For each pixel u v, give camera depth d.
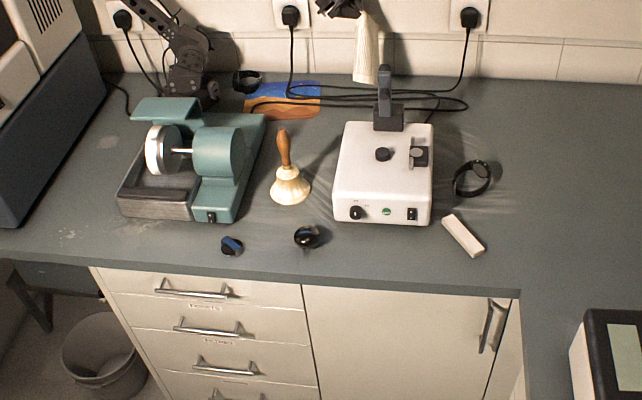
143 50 1.511
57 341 2.032
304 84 1.444
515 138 1.250
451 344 1.200
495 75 1.413
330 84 1.444
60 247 1.124
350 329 1.212
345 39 1.406
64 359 1.736
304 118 1.352
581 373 0.785
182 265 1.070
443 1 1.253
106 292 1.256
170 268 1.083
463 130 1.281
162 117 1.086
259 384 1.463
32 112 1.168
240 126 1.268
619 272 0.981
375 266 1.035
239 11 1.344
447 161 1.214
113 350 1.953
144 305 1.270
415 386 1.353
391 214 1.066
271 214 1.144
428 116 1.325
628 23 1.215
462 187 1.157
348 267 1.038
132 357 1.745
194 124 1.185
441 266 1.023
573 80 1.386
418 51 1.399
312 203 1.157
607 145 1.214
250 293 1.170
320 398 1.472
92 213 1.185
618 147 1.207
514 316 1.102
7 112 1.091
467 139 1.259
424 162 1.072
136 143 1.338
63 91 1.273
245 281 1.143
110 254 1.101
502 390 1.317
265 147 1.290
